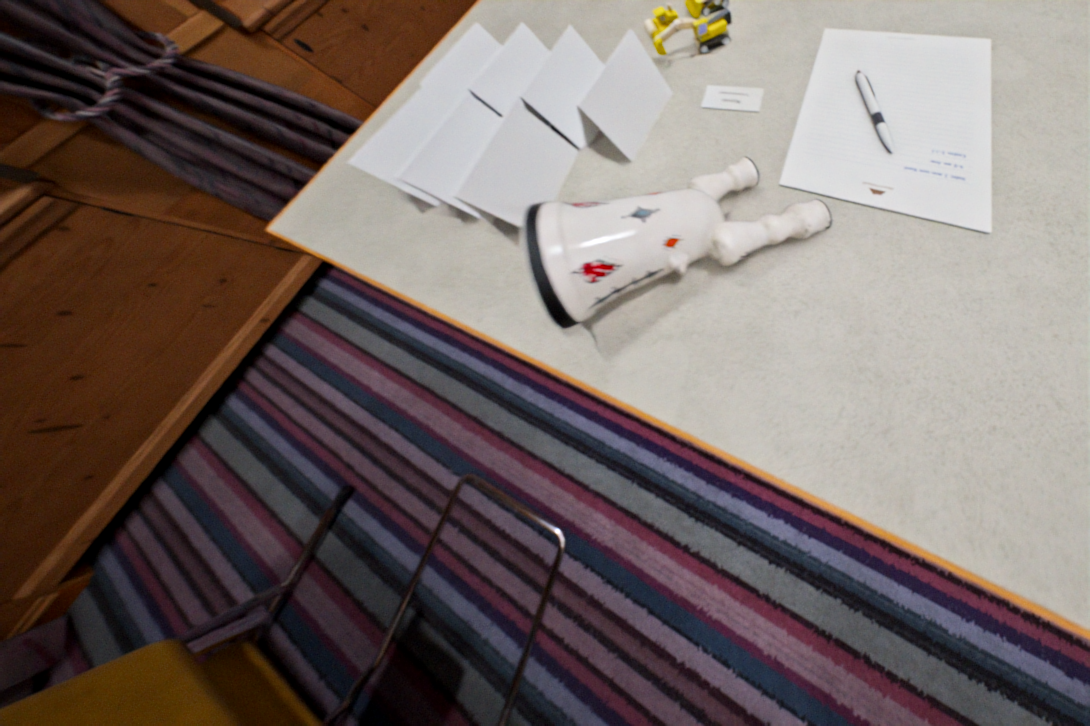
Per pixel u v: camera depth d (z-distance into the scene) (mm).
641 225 270
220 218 1071
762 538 755
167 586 948
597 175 422
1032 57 379
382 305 1263
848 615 677
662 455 867
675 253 280
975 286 282
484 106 412
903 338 274
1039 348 254
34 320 829
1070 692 586
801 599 700
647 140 433
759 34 489
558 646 737
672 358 302
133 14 853
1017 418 238
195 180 949
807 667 656
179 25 920
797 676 653
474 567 832
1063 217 294
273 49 1090
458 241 415
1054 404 238
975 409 245
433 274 398
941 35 421
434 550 865
